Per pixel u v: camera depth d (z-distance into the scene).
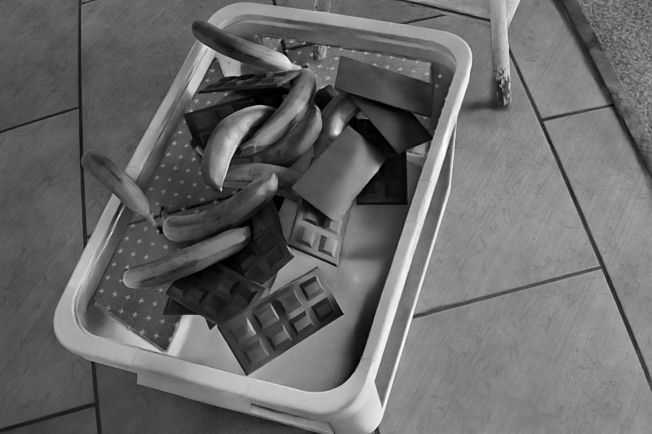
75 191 1.146
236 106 0.871
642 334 1.035
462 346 1.030
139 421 0.991
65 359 1.028
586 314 1.047
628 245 1.092
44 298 1.069
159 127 0.859
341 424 0.868
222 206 0.784
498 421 0.986
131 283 0.760
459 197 1.128
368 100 0.868
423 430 0.983
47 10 1.325
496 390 1.004
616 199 1.124
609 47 1.250
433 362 1.021
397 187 0.846
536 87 1.216
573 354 1.023
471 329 1.040
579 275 1.072
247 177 0.808
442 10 1.099
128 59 1.260
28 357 1.030
